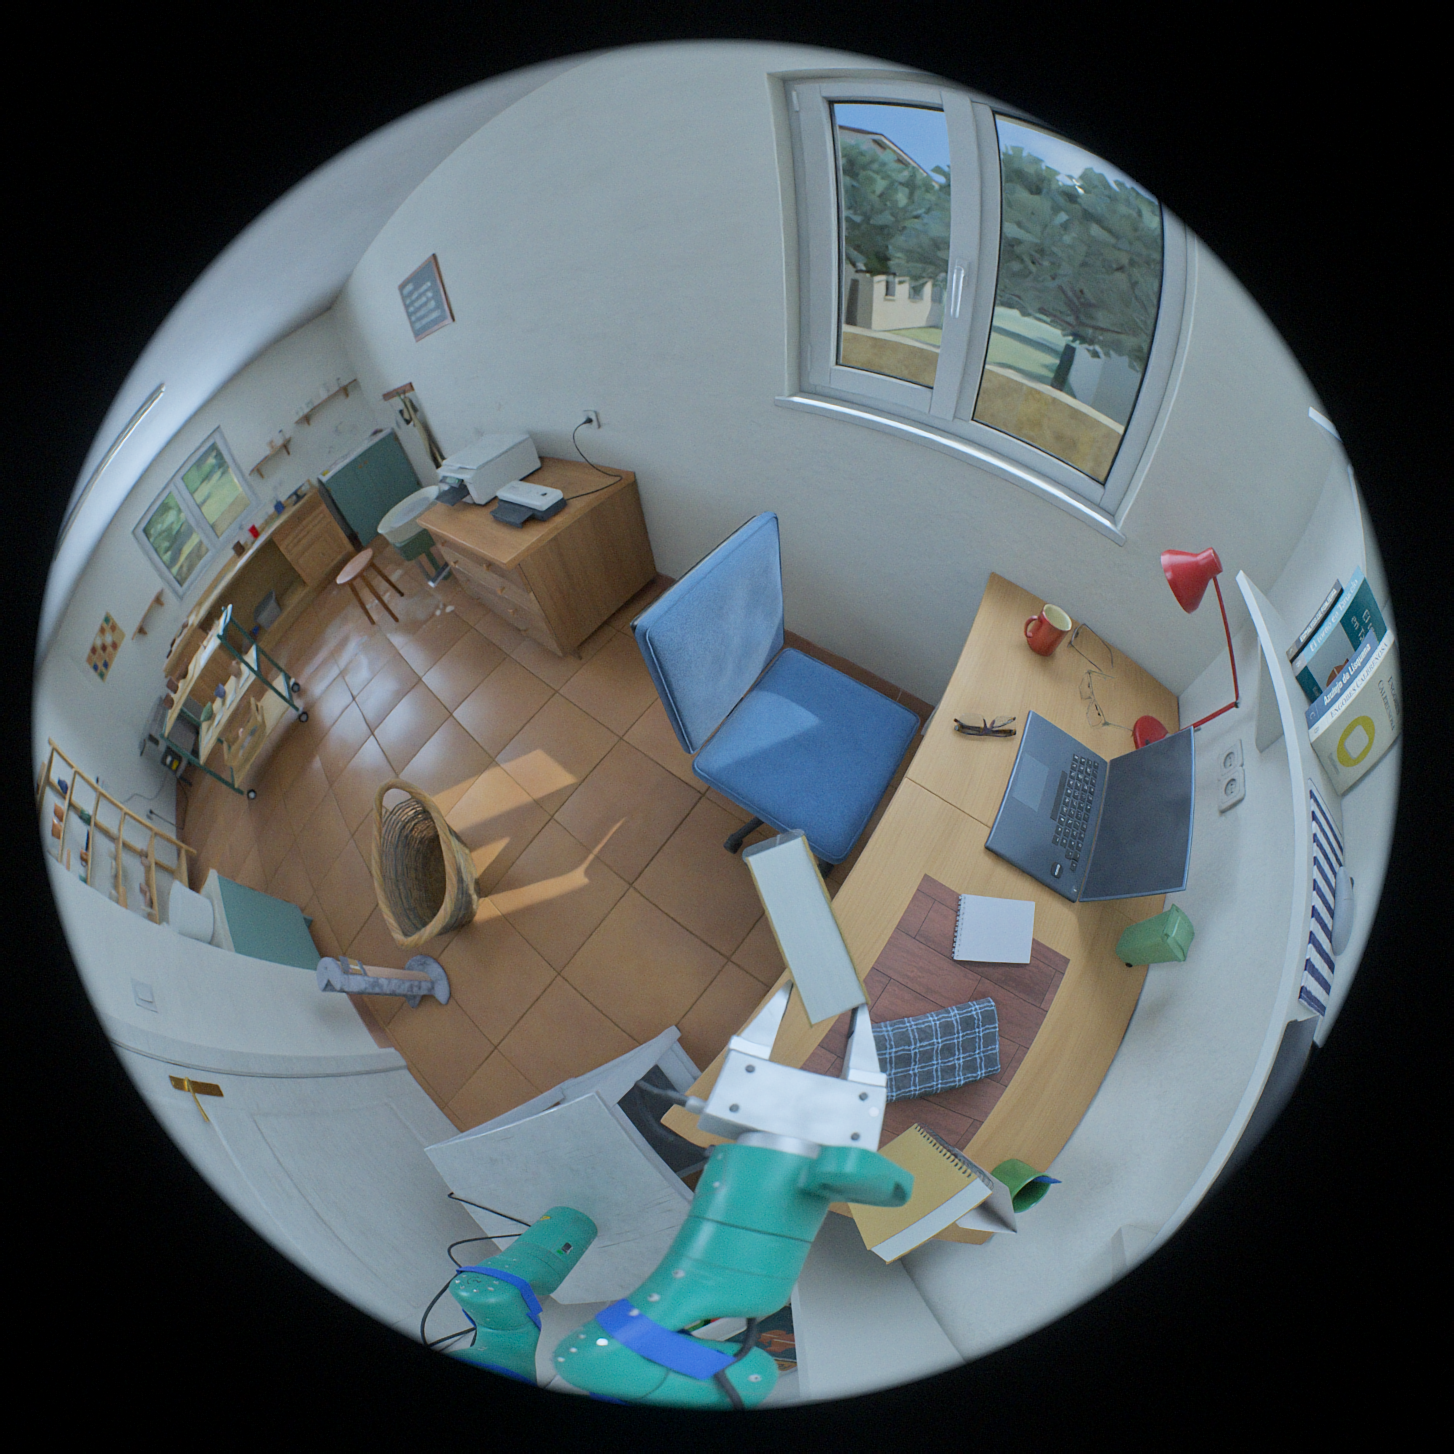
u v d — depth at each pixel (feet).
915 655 4.479
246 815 5.076
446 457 7.604
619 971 3.909
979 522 2.833
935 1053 1.398
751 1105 0.584
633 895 4.323
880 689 5.269
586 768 5.134
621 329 3.099
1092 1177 0.543
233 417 3.632
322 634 7.524
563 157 1.062
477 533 4.555
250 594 7.267
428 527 5.049
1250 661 1.264
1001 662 2.563
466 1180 1.107
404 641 6.786
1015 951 1.646
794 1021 1.659
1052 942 1.637
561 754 5.260
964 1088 1.334
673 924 4.142
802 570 4.629
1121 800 1.751
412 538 6.396
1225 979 0.678
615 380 3.760
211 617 6.004
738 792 3.258
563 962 3.967
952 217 0.966
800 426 3.177
